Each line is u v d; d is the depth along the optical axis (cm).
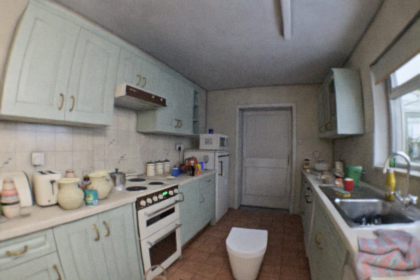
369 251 42.9
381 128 131.4
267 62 226.8
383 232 51.3
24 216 53.7
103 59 114.7
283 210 326.7
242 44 184.6
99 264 84.2
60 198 71.1
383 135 130.6
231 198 345.1
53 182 76.7
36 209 65.7
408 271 29.1
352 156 190.9
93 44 104.6
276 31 154.9
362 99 157.7
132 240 113.1
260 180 353.9
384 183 112.7
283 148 338.9
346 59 188.8
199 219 216.6
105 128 151.3
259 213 315.2
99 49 110.0
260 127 355.7
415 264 28.3
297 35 157.2
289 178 332.2
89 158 135.2
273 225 260.9
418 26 58.9
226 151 304.2
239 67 248.0
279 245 200.3
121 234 104.5
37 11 60.3
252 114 360.1
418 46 64.1
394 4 72.6
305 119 297.5
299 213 290.9
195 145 326.4
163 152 237.8
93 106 111.3
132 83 146.1
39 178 70.3
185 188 186.4
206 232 240.0
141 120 188.3
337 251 72.9
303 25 139.5
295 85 303.5
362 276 35.6
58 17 74.2
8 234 40.0
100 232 89.2
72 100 95.2
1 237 36.8
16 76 59.0
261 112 353.5
